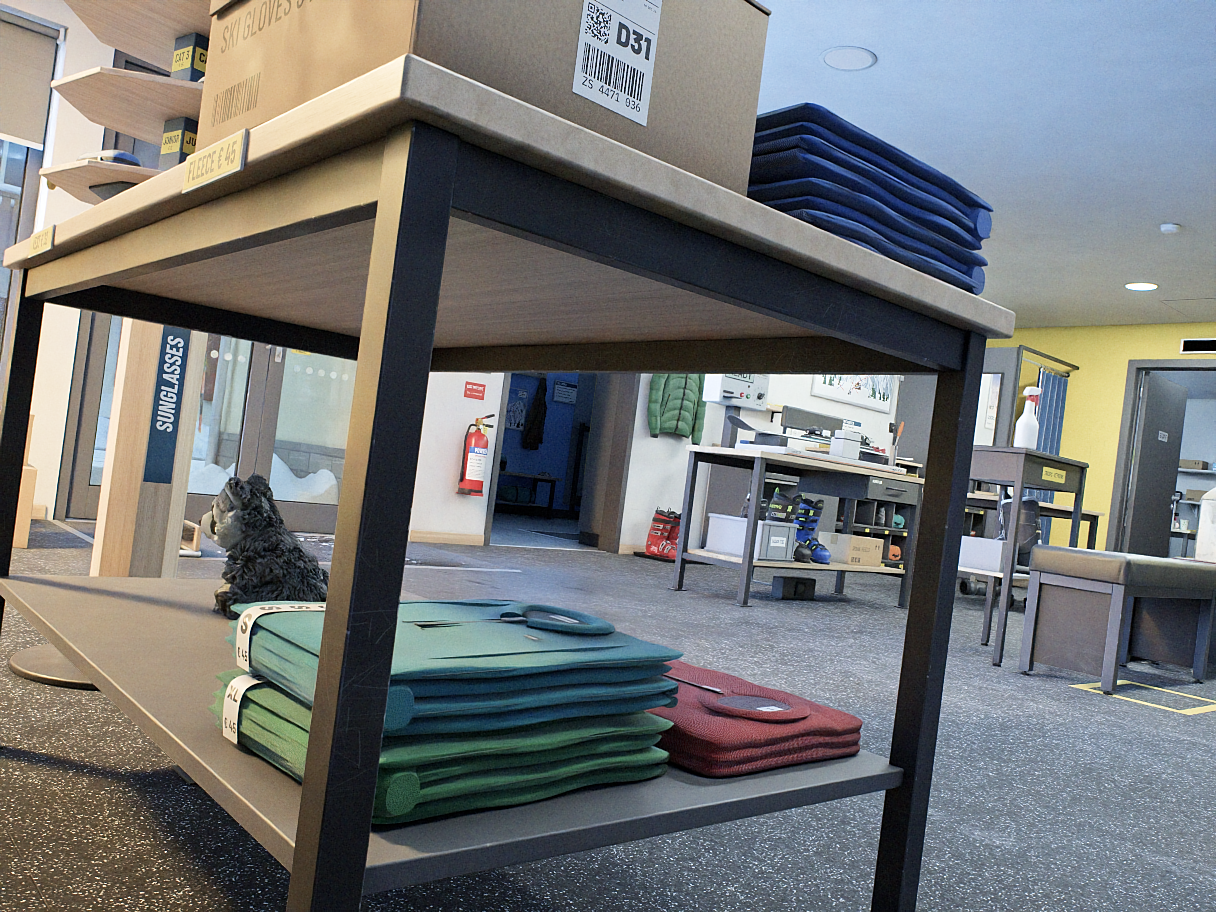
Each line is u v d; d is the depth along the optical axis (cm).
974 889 146.8
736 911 128.5
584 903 125.1
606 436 742.6
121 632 124.2
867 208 92.7
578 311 126.3
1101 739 268.6
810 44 418.2
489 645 83.7
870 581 748.3
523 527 864.1
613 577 534.3
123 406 205.2
